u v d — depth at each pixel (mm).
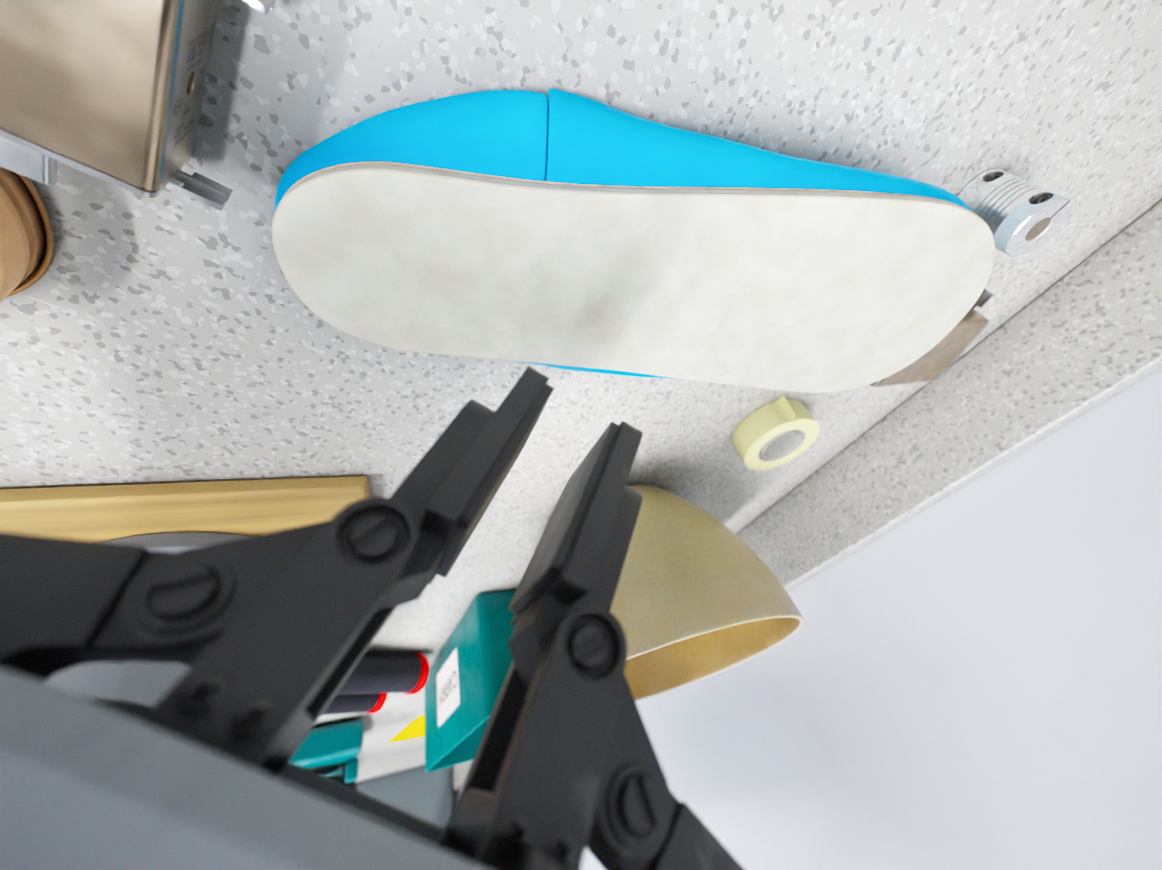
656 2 123
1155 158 218
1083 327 260
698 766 486
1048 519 276
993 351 295
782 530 413
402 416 214
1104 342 252
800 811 385
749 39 135
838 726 367
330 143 120
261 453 208
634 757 65
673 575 232
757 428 287
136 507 200
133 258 136
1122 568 248
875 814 336
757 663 440
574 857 51
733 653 340
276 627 52
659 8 124
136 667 192
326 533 60
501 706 75
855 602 368
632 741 66
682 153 132
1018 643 281
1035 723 270
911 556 338
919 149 179
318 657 52
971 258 160
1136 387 253
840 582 381
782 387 198
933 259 157
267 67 112
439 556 72
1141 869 230
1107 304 253
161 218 130
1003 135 185
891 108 163
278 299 157
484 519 306
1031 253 247
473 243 131
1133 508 248
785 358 184
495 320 152
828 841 362
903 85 158
